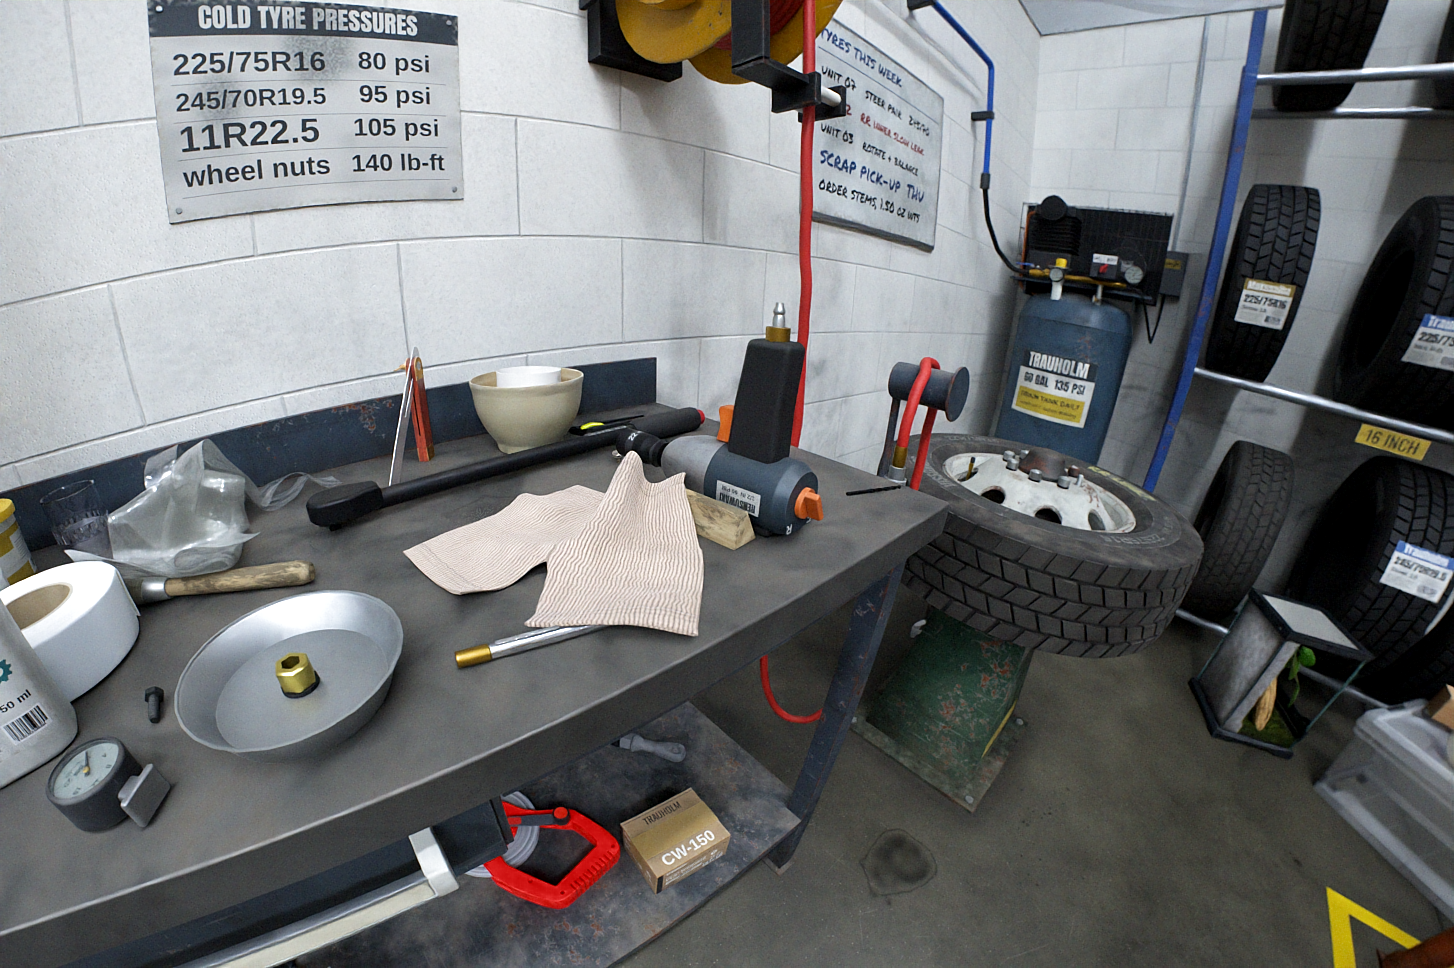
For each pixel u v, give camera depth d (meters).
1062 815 0.944
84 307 0.435
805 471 0.443
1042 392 1.722
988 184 1.429
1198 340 1.157
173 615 0.353
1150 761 1.015
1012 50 1.402
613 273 0.874
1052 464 0.861
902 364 0.652
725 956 0.786
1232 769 0.913
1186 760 0.984
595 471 0.640
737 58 0.443
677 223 0.905
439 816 0.254
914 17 1.030
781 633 0.397
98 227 0.411
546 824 0.817
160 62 0.369
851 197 1.135
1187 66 1.119
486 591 0.395
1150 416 1.760
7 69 0.276
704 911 0.875
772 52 0.563
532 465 0.632
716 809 0.884
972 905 0.802
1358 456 1.050
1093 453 1.702
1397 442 0.734
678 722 1.092
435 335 0.741
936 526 0.544
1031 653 1.083
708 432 0.792
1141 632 0.651
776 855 0.943
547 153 0.714
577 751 0.302
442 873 0.258
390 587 0.404
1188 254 1.378
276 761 0.235
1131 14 1.242
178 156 0.433
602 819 0.870
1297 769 0.841
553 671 0.319
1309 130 0.886
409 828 0.244
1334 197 0.900
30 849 0.155
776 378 0.415
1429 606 0.640
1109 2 1.282
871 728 1.282
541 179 0.728
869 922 0.814
